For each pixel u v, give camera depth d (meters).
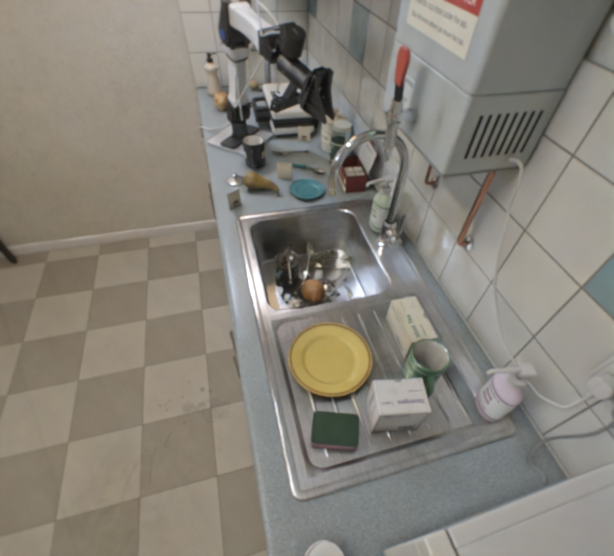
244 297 0.924
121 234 2.296
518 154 0.611
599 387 0.542
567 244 0.589
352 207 1.195
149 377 1.723
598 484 0.426
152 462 1.477
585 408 0.614
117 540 1.300
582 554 0.379
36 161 1.846
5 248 2.079
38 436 1.522
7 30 1.449
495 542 0.383
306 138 1.464
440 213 0.926
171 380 1.718
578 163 0.545
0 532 1.299
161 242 2.346
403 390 0.672
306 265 1.230
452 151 0.568
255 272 0.980
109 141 1.868
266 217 1.139
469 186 0.797
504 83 0.501
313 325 0.858
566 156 0.562
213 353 1.826
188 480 1.440
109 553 1.274
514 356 0.761
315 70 0.930
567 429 0.658
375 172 1.272
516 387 0.641
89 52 1.572
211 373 1.752
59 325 1.891
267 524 0.603
